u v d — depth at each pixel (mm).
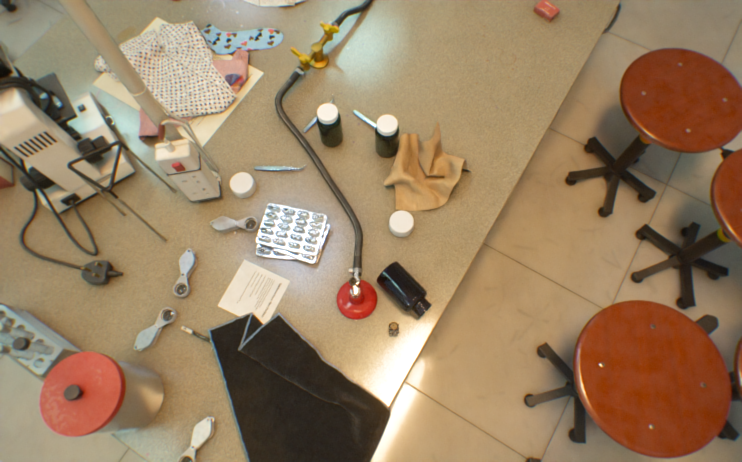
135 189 1106
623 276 1884
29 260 1052
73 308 1014
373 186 1097
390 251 1044
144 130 1128
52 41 1257
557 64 1202
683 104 1497
